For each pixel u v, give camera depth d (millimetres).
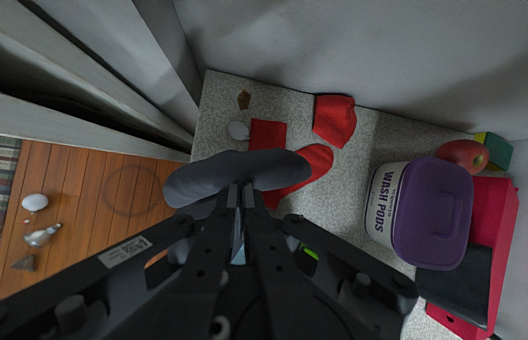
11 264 922
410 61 215
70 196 982
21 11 126
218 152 287
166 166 1087
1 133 125
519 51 181
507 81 226
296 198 313
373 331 53
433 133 382
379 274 69
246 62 263
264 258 63
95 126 202
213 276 54
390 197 287
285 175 172
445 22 162
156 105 361
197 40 231
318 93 325
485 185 352
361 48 206
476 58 197
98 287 55
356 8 160
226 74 294
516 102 268
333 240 84
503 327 393
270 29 197
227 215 92
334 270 77
